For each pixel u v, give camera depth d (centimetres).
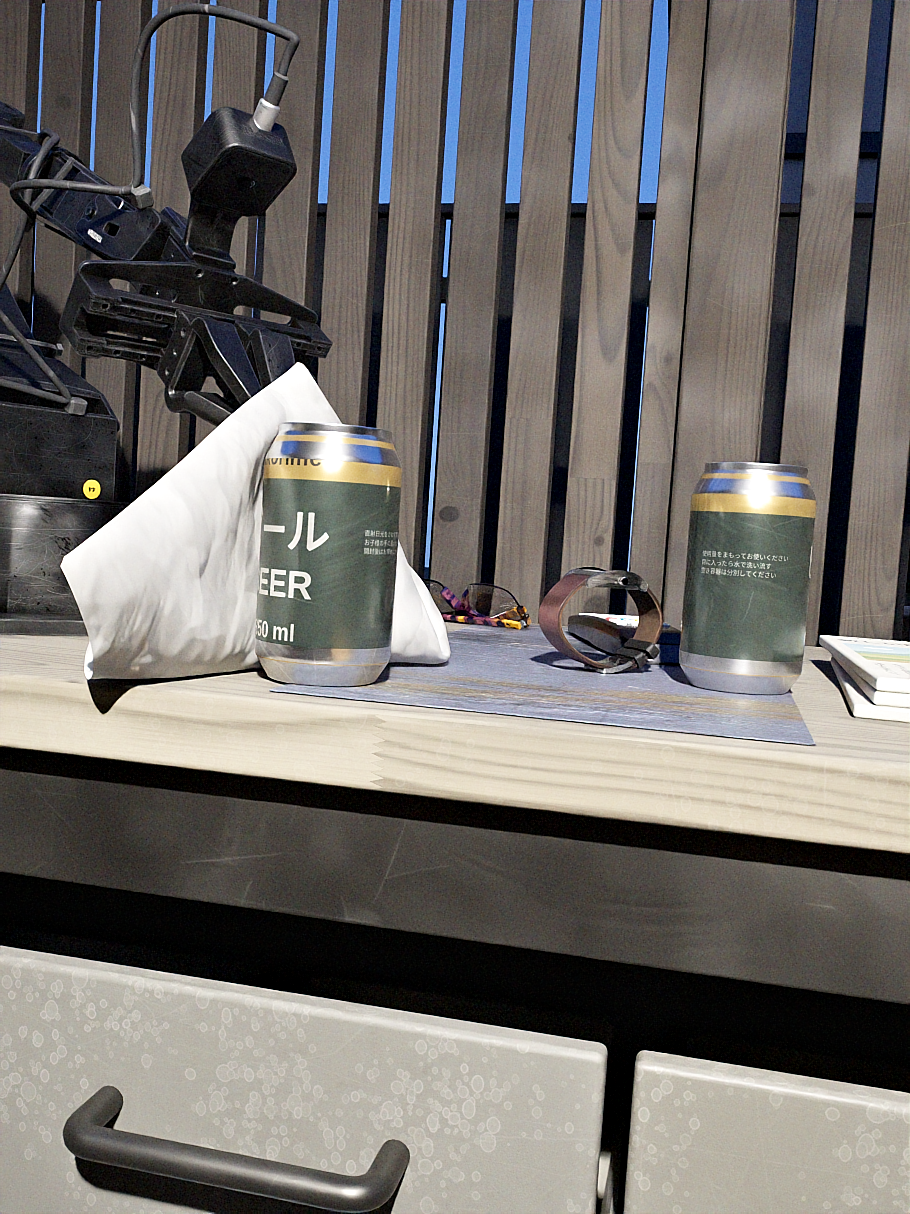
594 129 103.2
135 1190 54.1
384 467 53.4
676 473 100.9
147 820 53.2
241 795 52.1
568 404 280.6
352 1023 51.2
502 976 102.7
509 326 282.9
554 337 105.0
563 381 280.6
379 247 289.4
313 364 294.9
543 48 103.9
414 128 106.9
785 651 60.3
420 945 104.3
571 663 70.5
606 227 103.4
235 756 49.9
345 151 108.6
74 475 76.8
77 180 70.2
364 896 51.0
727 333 99.3
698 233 99.4
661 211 102.1
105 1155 49.5
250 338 61.8
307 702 49.5
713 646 60.7
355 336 109.3
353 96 108.1
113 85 113.6
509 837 49.3
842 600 100.5
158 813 53.1
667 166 101.8
